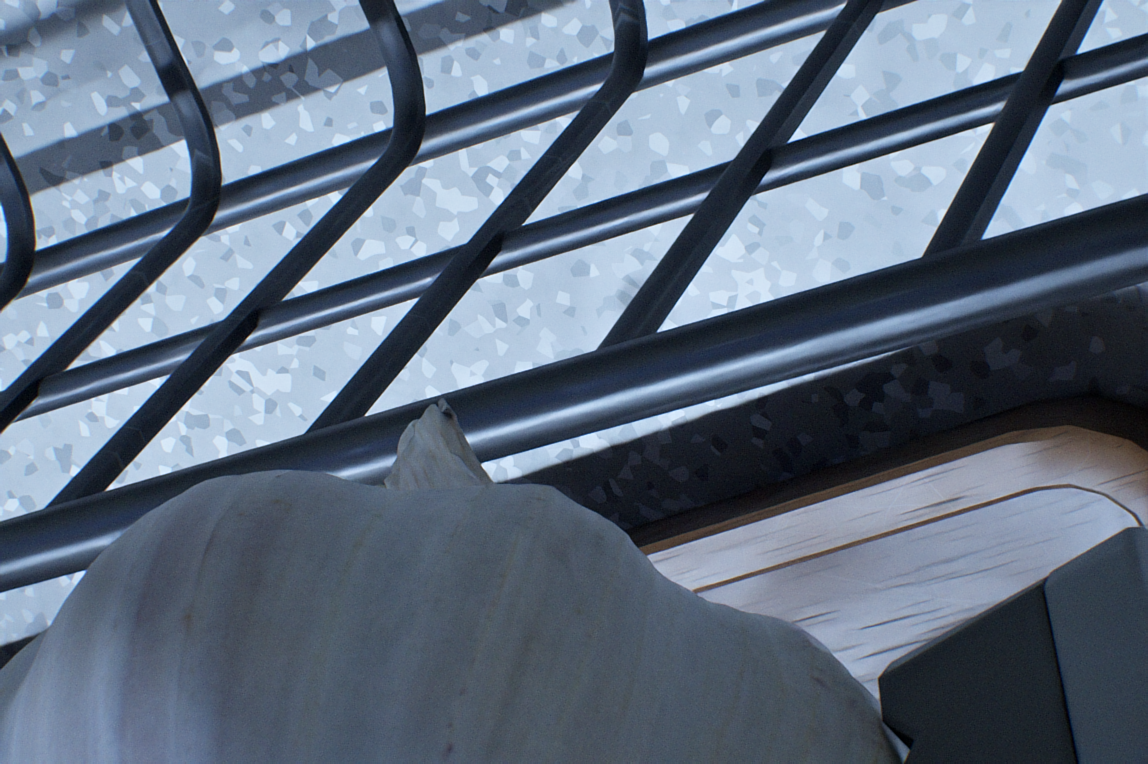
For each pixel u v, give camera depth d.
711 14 0.363
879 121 0.279
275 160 0.393
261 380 0.408
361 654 0.133
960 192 0.247
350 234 0.394
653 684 0.138
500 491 0.146
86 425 0.422
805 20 0.332
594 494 0.397
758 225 0.372
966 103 0.275
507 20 0.373
